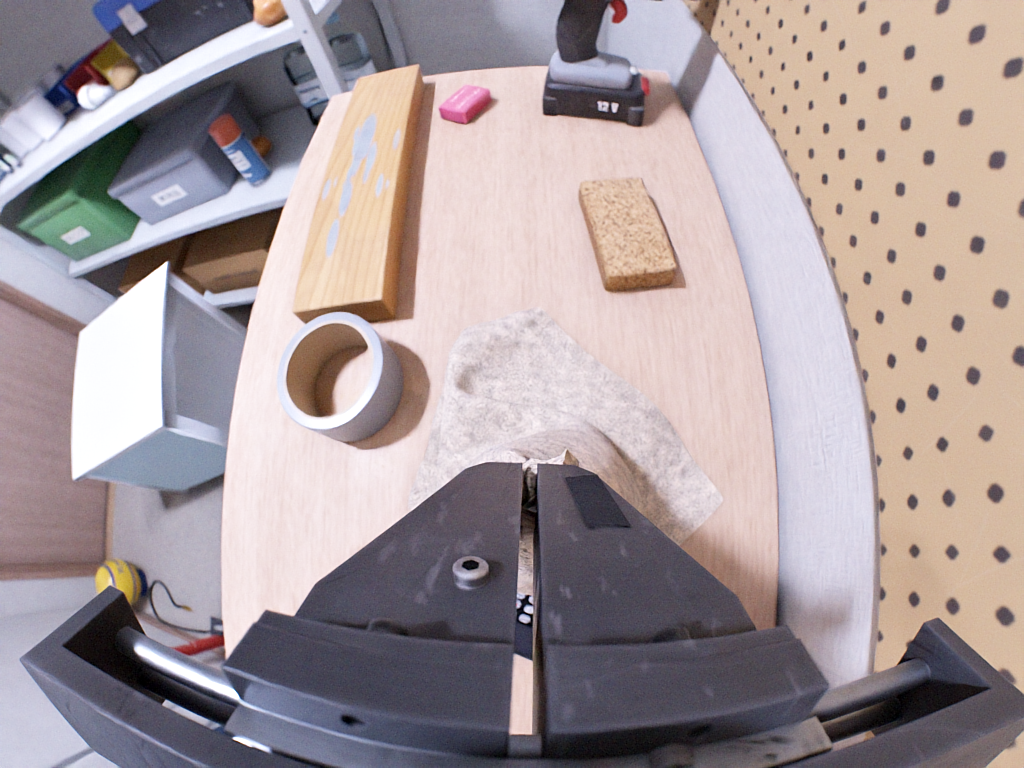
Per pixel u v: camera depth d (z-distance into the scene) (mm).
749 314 334
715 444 306
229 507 329
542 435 212
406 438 332
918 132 106
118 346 835
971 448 99
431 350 352
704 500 291
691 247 358
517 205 388
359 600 59
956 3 65
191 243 1215
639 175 388
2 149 616
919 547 123
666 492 293
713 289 344
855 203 166
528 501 111
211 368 1047
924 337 128
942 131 93
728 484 296
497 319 338
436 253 380
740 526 285
